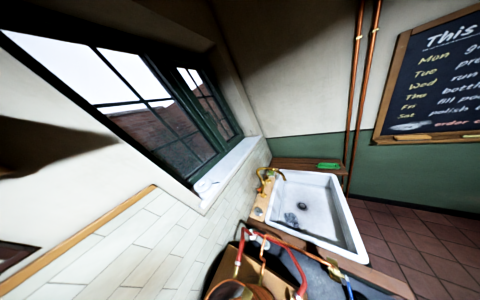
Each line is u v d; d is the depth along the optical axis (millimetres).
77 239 199
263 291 309
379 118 651
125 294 242
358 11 458
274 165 1142
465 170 661
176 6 447
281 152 1209
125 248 250
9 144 169
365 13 455
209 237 441
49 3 275
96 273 215
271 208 724
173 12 432
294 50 618
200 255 400
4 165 165
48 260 176
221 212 511
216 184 514
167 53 512
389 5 423
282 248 596
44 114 194
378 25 461
